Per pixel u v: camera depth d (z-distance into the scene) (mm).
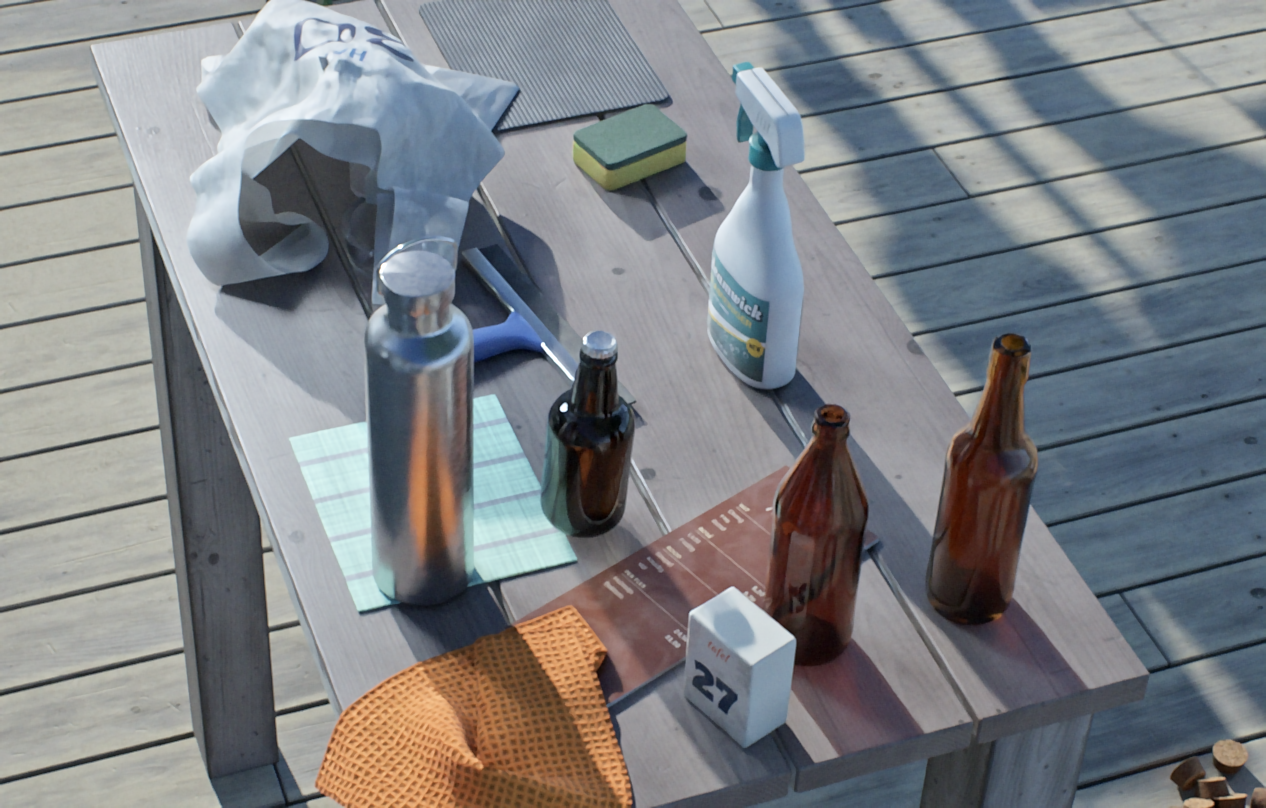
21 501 3479
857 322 2254
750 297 2119
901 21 4490
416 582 1945
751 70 2062
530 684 1894
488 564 2003
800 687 1920
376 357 1815
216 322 2218
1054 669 1944
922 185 4121
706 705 1885
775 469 2103
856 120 4253
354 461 2087
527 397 2159
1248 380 3779
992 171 4158
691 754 1865
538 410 2147
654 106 2439
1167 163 4194
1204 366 3800
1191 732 3245
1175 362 3804
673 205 2374
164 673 3251
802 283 2121
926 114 4274
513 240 2324
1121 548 3496
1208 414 3719
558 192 2382
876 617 1979
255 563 2915
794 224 2359
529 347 2197
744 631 1837
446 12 2602
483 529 2033
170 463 2821
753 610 1853
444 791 1819
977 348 3811
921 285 3922
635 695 1907
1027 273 3955
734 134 2465
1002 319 3866
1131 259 3993
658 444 2121
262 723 3090
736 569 2007
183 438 2757
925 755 1904
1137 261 3990
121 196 4012
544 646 1925
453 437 1861
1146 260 3993
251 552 2902
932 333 3834
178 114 2453
